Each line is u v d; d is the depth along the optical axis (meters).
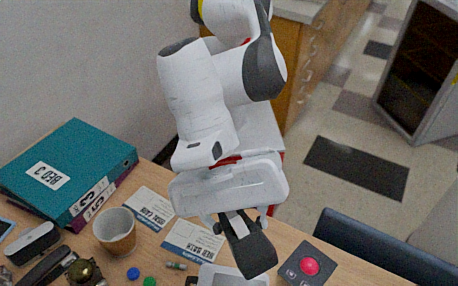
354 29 3.411
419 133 2.187
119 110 1.566
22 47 1.051
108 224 0.893
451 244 1.424
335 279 0.877
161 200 1.020
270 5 0.876
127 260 0.889
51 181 0.930
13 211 0.976
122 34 1.407
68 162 0.980
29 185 0.919
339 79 2.798
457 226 1.370
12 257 0.815
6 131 1.105
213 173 0.553
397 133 2.373
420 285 0.915
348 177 2.080
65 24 1.154
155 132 1.909
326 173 2.095
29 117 1.162
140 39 1.516
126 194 1.032
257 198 0.539
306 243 0.897
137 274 0.848
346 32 2.886
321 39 2.076
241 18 0.664
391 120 2.396
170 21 1.661
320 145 2.261
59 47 1.166
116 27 1.364
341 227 0.945
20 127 1.145
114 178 0.999
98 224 0.857
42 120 1.213
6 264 0.869
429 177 2.107
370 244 0.925
